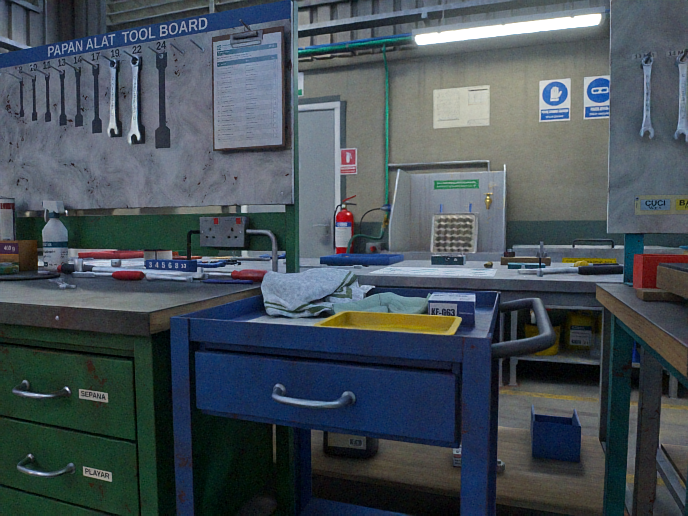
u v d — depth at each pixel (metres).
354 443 1.666
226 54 1.360
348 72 4.046
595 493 1.421
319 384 0.725
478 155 3.751
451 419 0.664
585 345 3.301
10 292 1.038
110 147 1.545
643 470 1.239
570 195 3.557
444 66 3.794
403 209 3.687
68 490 0.935
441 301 0.909
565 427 1.622
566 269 1.394
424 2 4.057
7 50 4.591
